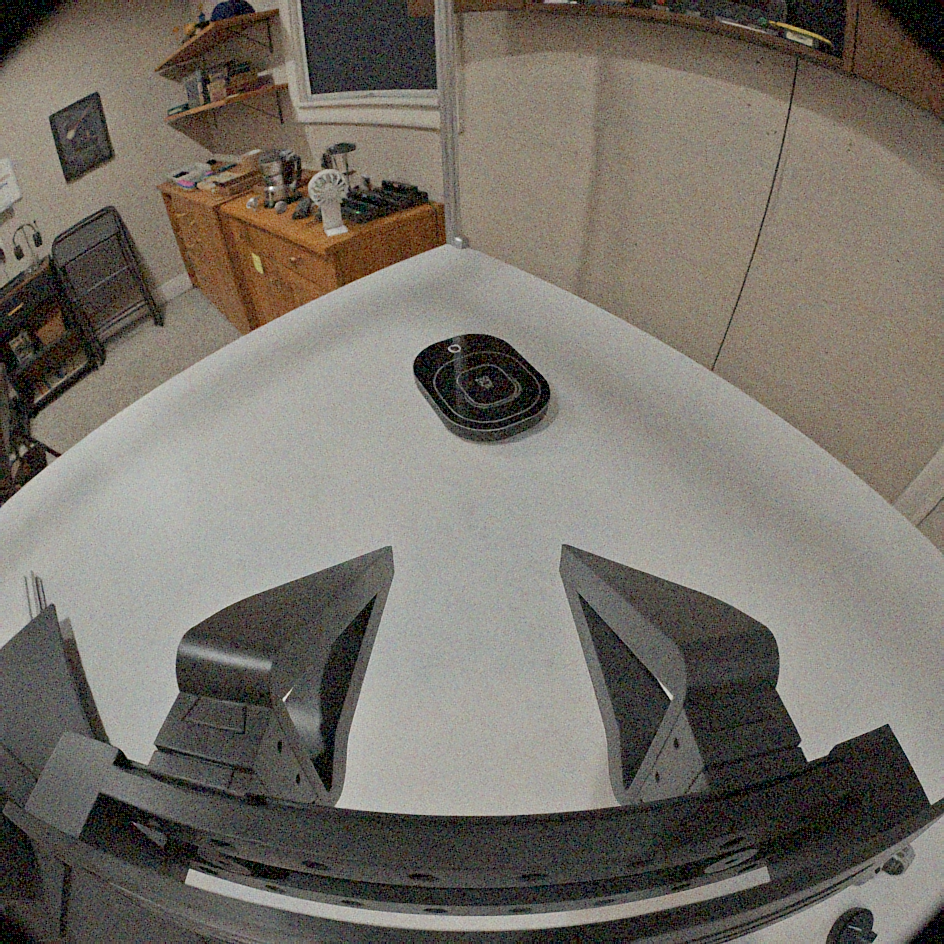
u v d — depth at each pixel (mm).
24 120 1089
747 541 396
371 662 342
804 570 373
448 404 479
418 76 986
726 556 388
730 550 391
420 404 512
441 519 421
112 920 162
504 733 307
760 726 60
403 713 317
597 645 113
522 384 496
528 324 605
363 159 1344
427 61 928
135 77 1452
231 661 68
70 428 1880
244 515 427
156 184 2053
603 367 548
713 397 517
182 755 58
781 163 551
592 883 60
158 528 417
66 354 2207
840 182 488
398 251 1209
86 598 365
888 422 654
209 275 2028
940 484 593
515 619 362
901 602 338
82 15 854
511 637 353
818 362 725
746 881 215
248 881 60
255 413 514
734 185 648
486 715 316
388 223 1125
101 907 167
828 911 175
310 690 103
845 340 653
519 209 1061
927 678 283
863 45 243
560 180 920
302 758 77
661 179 749
